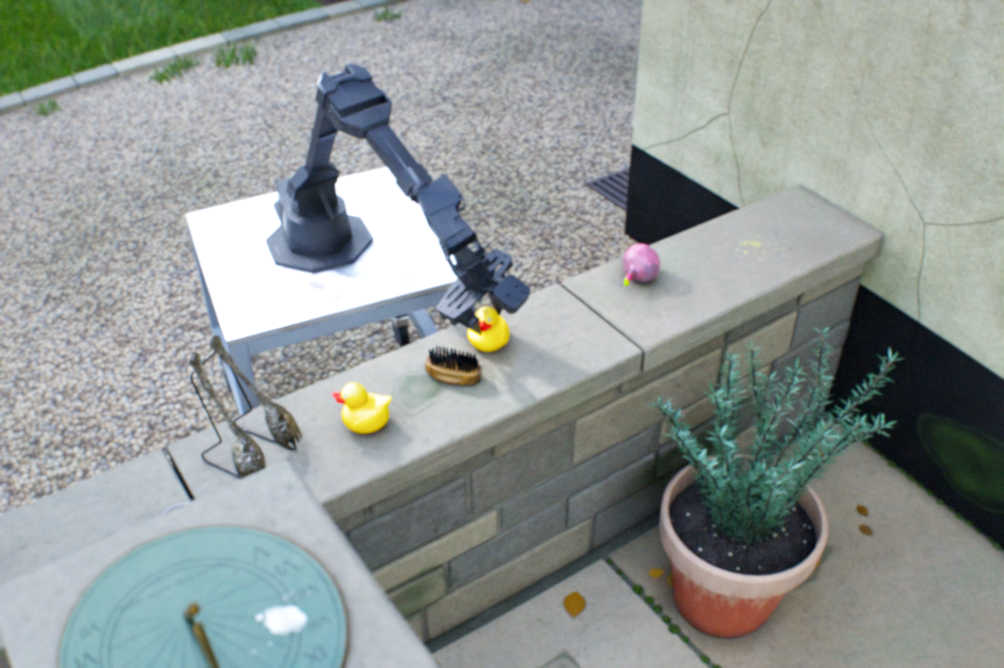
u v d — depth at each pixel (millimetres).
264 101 3594
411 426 1545
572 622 1898
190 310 2558
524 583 1944
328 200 1847
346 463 1481
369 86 1565
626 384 1766
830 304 2072
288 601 866
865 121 1934
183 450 1502
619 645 1853
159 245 2814
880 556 2002
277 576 888
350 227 1883
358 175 2115
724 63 2223
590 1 4446
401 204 2015
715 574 1659
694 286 1837
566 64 3829
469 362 1606
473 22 4219
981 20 1602
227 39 4070
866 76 1885
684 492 1870
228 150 3282
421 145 3277
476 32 4119
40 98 3697
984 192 1743
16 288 2656
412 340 2448
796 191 2125
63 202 3038
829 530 2066
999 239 1752
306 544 925
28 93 3713
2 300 2611
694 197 2502
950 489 2085
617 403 1783
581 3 4422
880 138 1917
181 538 923
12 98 3679
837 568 1982
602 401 1747
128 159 3258
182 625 842
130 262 2746
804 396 2244
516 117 3442
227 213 2000
